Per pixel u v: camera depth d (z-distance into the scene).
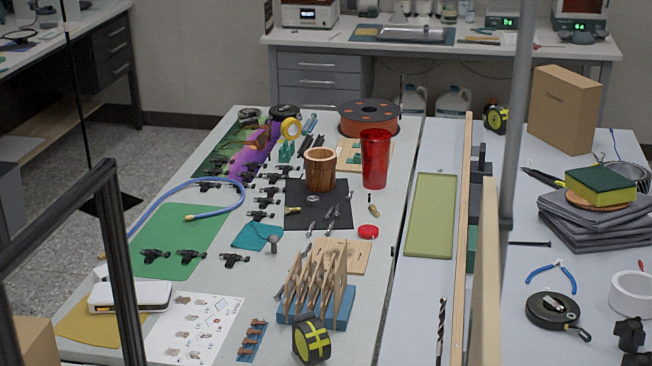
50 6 3.467
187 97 4.249
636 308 1.417
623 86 3.736
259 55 4.044
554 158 2.097
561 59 3.172
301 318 1.311
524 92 0.896
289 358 1.335
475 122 2.251
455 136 2.246
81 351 1.357
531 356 1.335
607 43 3.239
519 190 1.921
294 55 3.390
